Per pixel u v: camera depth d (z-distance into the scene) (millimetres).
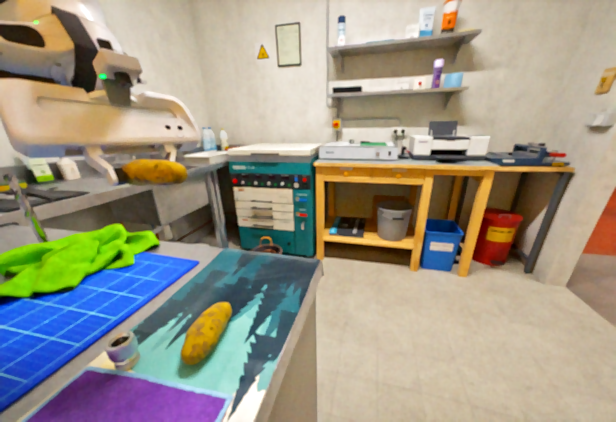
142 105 348
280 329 370
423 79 1939
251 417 260
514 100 2009
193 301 433
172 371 310
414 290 1837
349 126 2399
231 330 370
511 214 2035
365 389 1165
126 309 416
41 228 628
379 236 2164
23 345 358
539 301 1706
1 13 290
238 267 530
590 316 1585
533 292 1793
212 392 282
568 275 1816
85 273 498
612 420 1067
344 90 2078
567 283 1888
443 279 1954
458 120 2151
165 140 357
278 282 479
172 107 379
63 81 320
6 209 921
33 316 410
